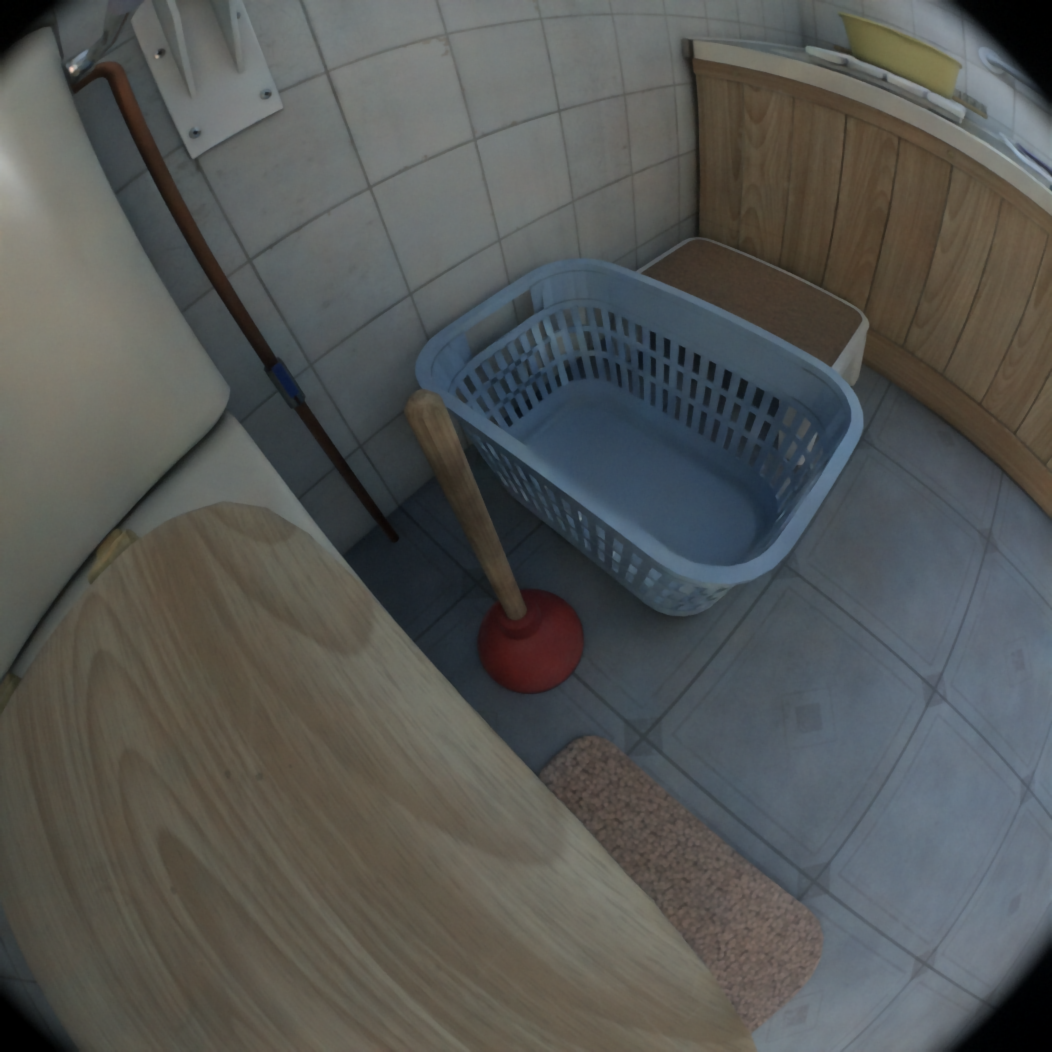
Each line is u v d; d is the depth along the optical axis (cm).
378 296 53.4
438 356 60.1
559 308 68.8
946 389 61.5
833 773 46.1
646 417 75.3
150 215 29.8
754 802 47.1
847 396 44.1
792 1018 29.0
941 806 38.2
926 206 42.9
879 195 49.0
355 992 9.5
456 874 11.4
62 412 21.3
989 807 34.4
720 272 72.2
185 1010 8.4
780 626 57.1
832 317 62.9
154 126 23.9
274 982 9.6
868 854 39.0
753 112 54.8
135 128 19.5
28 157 9.8
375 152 41.0
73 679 16.9
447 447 29.1
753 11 50.4
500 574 43.4
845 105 40.3
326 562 18.2
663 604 56.1
